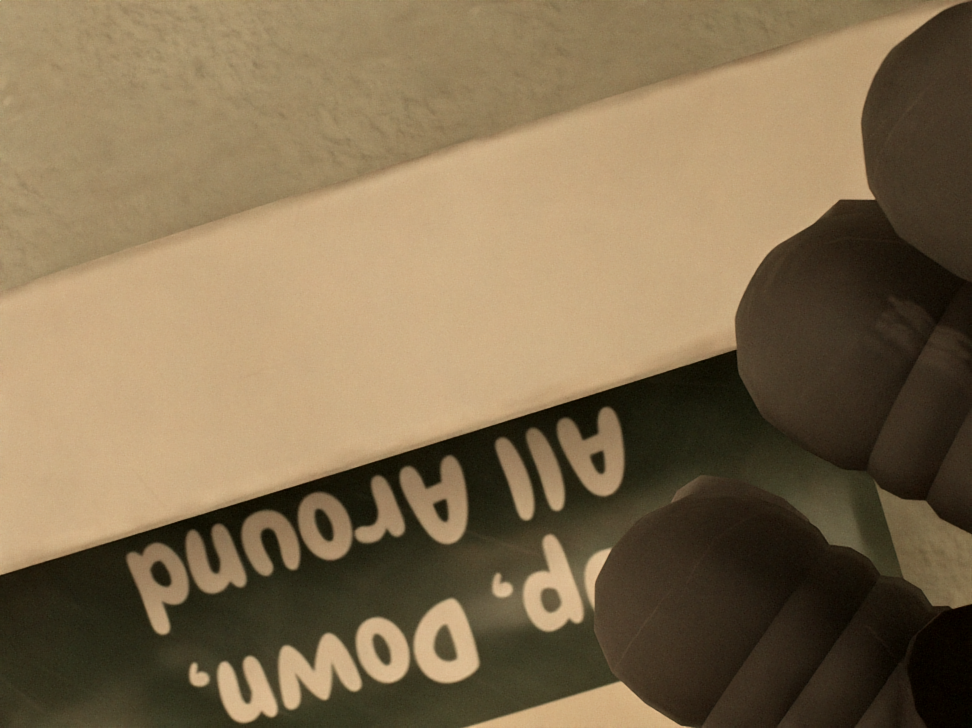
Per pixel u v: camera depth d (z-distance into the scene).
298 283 0.272
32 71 0.393
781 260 0.077
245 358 0.272
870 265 0.075
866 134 0.065
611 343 0.267
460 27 0.385
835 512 0.317
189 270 0.274
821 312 0.075
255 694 0.323
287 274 0.273
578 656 0.321
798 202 0.266
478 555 0.319
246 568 0.319
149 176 0.388
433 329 0.270
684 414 0.314
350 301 0.271
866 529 0.317
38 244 0.388
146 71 0.390
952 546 0.362
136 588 0.320
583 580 0.319
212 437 0.271
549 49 0.382
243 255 0.274
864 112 0.066
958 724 0.076
